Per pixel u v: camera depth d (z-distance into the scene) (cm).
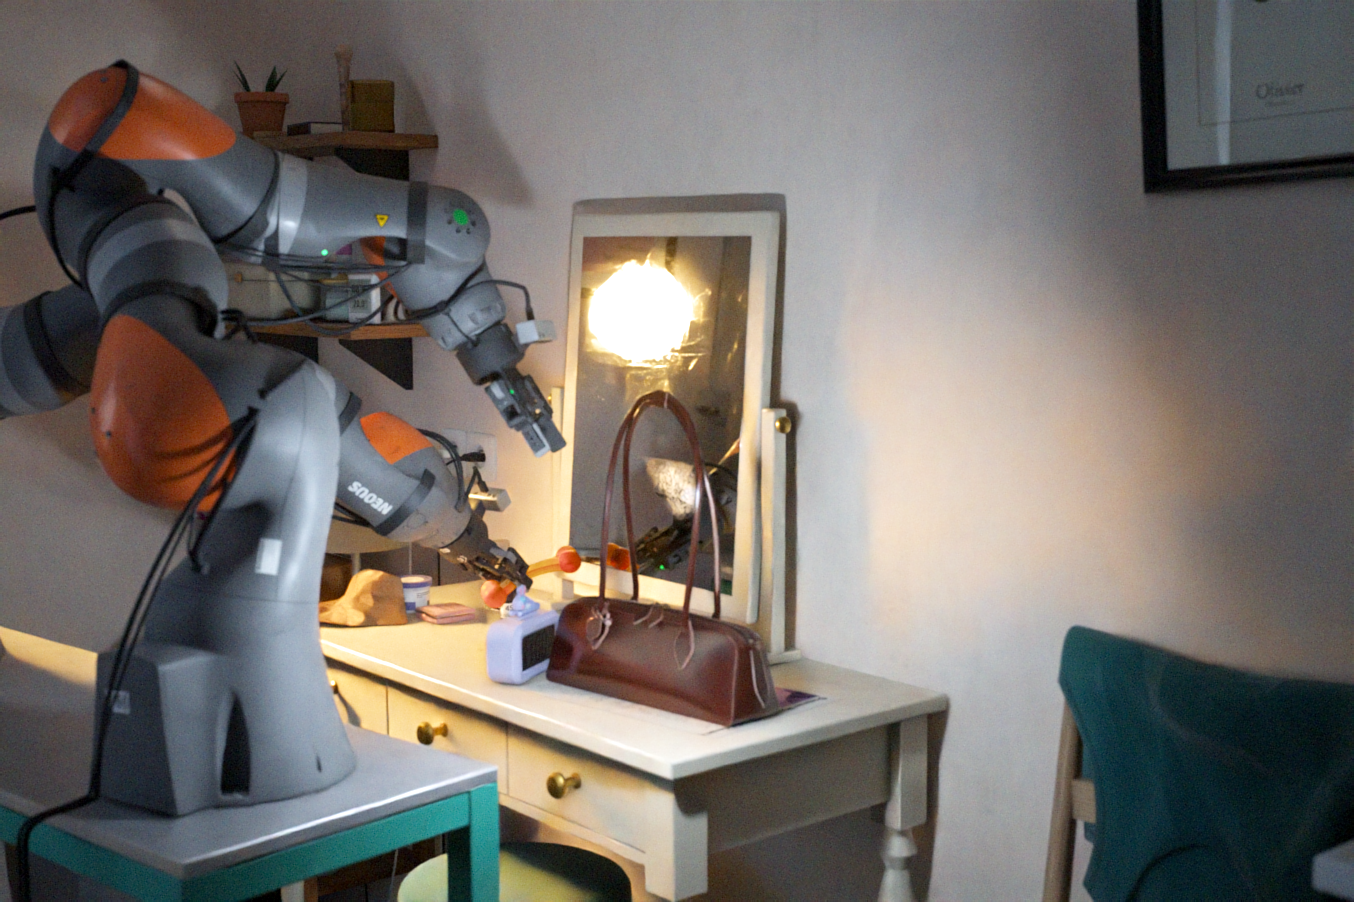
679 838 194.4
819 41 229.1
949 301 215.6
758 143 239.3
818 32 229.1
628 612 216.9
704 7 245.6
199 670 169.8
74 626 331.3
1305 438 180.6
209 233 203.7
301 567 175.7
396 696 239.9
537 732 214.7
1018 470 209.4
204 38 337.7
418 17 301.3
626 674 214.6
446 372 303.1
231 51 341.5
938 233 216.1
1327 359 178.1
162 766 167.0
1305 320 179.6
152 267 180.0
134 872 160.5
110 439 167.2
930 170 216.3
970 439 214.7
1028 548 209.2
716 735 200.4
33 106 317.8
